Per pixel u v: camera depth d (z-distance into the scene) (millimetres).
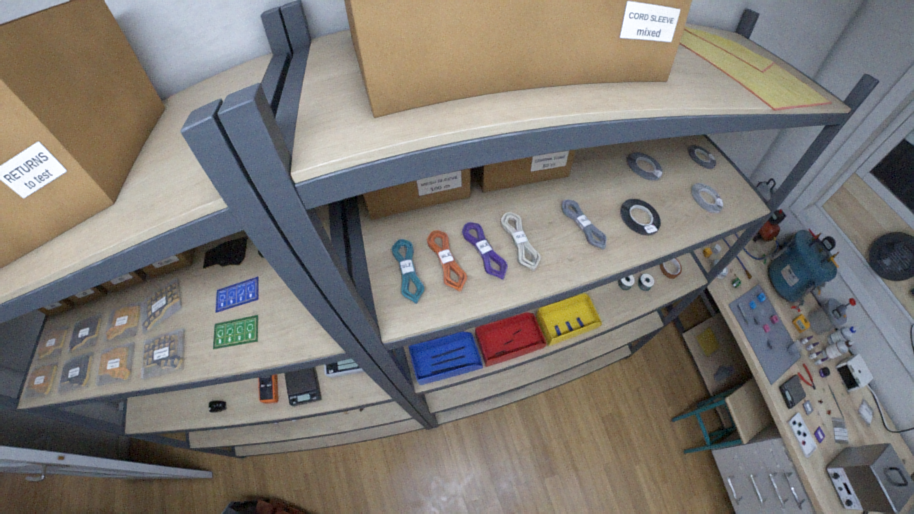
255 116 207
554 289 619
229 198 254
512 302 609
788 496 739
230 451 1418
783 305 1061
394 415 1252
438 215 729
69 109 204
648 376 1723
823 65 760
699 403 1548
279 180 260
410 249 667
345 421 1236
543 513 1357
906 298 689
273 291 641
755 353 963
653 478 1378
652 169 800
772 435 881
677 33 290
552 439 1587
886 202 727
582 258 653
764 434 949
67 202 238
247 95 200
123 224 252
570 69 312
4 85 131
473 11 238
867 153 762
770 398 856
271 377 921
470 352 982
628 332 1389
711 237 682
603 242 657
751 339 999
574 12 255
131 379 516
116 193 281
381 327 592
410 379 948
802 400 817
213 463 1482
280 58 444
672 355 1775
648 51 307
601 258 651
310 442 1524
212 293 642
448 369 955
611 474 1433
